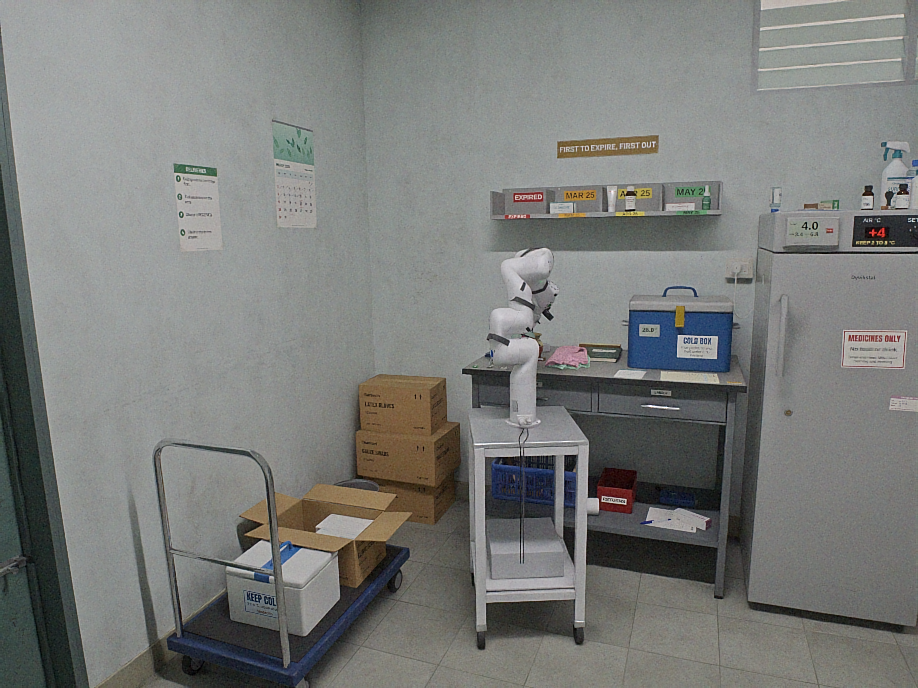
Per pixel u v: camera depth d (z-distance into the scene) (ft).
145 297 6.593
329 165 9.792
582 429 10.296
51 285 5.591
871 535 7.085
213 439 7.649
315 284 9.584
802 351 7.034
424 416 10.127
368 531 7.594
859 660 6.772
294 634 6.621
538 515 8.827
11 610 5.699
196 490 7.410
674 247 9.316
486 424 7.450
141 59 6.379
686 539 8.080
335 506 8.393
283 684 6.657
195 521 7.412
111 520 6.297
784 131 8.542
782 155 8.601
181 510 7.196
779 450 7.297
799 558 7.414
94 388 6.059
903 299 6.591
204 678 6.752
